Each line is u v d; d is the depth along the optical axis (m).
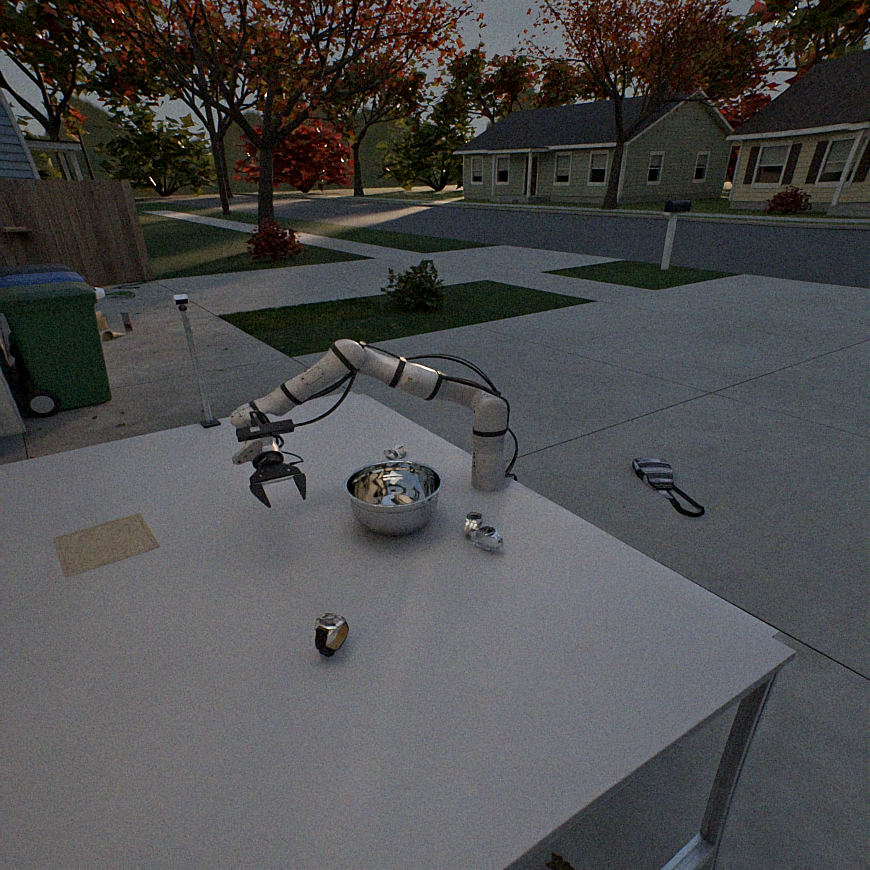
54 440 4.216
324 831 0.853
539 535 1.533
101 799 0.909
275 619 1.261
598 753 0.960
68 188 9.313
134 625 1.250
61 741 1.000
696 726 1.010
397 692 1.080
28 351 4.403
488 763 0.947
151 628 1.242
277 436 1.494
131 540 1.542
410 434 2.139
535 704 1.051
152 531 1.582
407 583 1.362
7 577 1.408
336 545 1.506
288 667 1.138
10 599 1.334
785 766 1.854
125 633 1.229
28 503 1.726
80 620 1.266
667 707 1.040
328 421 2.264
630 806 1.736
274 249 12.387
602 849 1.633
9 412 4.234
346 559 1.451
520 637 1.201
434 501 1.511
